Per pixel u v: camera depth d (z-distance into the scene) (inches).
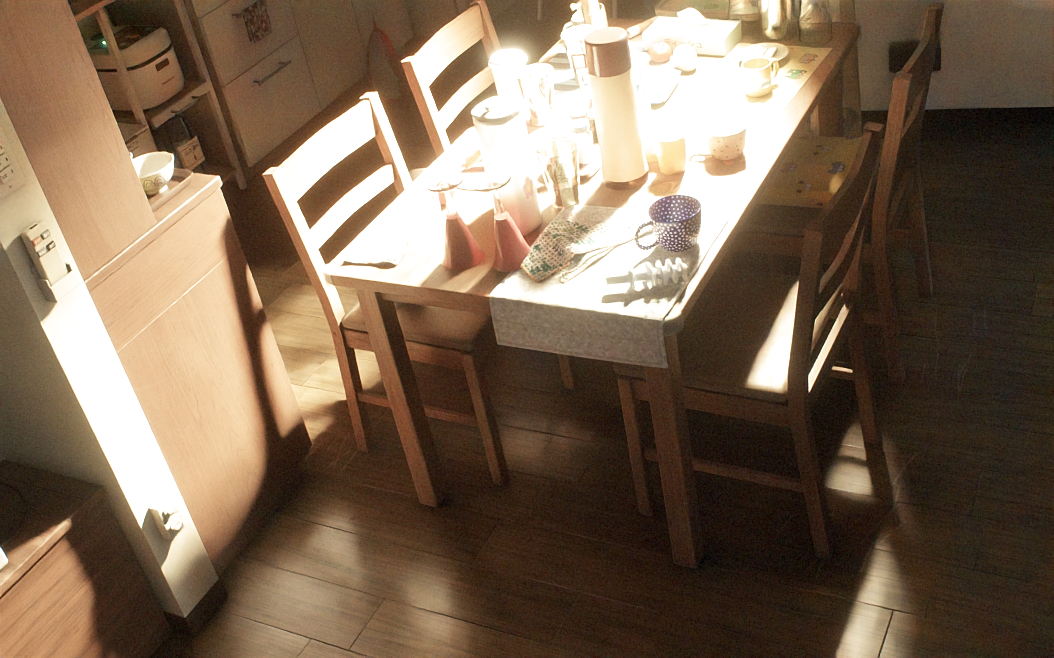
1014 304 124.95
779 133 105.79
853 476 108.61
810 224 83.88
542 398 125.72
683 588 101.31
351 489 119.10
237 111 173.87
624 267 92.10
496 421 123.92
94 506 97.52
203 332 105.60
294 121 185.31
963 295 127.69
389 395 107.76
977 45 150.33
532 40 207.54
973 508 103.02
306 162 109.97
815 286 85.81
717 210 96.92
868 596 97.30
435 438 123.34
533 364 130.84
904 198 117.56
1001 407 112.63
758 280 105.93
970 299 126.92
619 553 105.84
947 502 104.10
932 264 133.22
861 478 108.24
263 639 104.80
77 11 148.02
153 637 105.46
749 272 107.30
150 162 104.69
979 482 105.43
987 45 149.96
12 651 92.06
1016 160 148.06
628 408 101.98
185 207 101.48
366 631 103.50
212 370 107.23
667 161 102.09
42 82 87.47
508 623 101.50
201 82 167.92
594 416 121.86
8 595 91.06
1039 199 140.12
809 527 104.48
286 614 106.77
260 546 114.60
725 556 103.44
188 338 104.05
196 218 103.07
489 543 109.63
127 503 97.76
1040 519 100.74
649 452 104.50
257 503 115.12
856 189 89.39
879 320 114.92
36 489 98.61
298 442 119.55
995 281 128.73
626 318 86.94
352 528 114.44
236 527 112.84
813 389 95.85
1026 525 100.47
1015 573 96.61
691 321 103.04
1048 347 118.45
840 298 104.40
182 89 166.97
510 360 132.17
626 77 97.07
